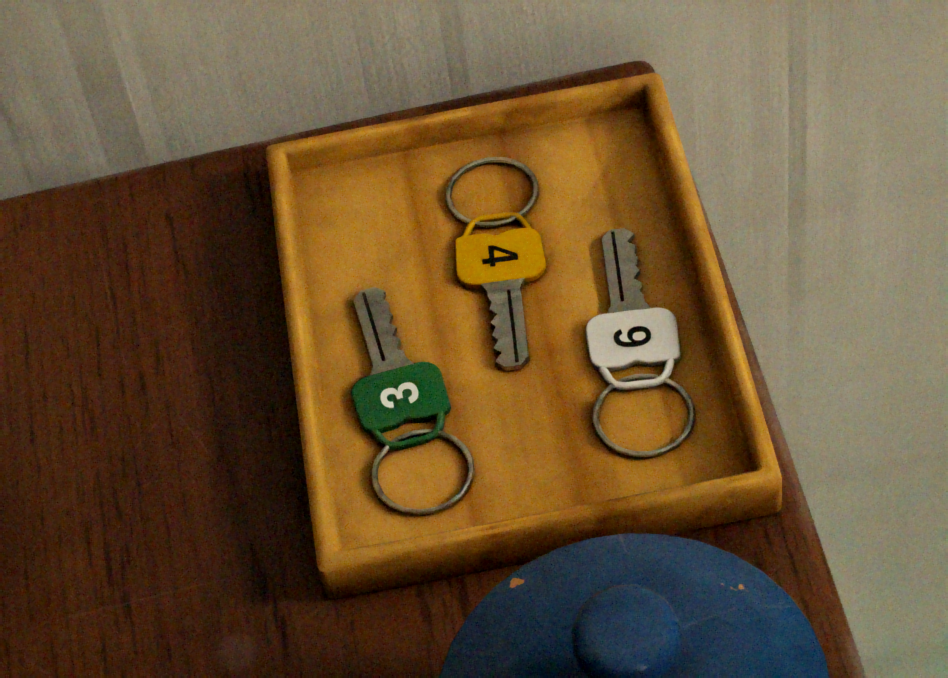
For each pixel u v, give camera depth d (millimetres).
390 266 554
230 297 560
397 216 565
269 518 514
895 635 906
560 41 607
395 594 497
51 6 562
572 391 522
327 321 545
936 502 832
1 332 562
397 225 563
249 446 529
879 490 816
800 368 747
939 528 847
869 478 809
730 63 627
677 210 555
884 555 854
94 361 552
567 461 509
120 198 588
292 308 537
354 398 525
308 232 565
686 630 423
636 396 519
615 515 489
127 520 518
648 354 524
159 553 511
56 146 600
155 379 546
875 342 744
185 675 489
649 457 507
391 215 566
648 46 615
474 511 503
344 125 597
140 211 584
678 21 610
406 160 578
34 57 574
